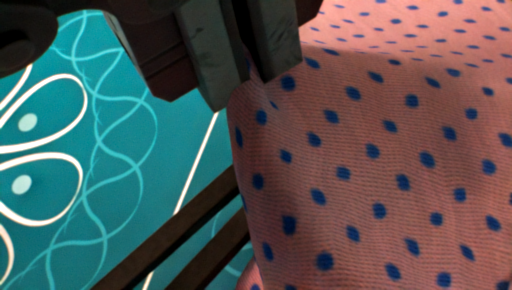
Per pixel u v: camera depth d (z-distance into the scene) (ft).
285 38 0.513
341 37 0.679
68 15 0.998
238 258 0.801
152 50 0.483
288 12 0.493
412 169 0.554
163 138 0.884
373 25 0.719
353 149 0.545
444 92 0.586
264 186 0.515
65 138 0.921
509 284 0.547
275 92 0.548
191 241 0.823
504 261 0.548
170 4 0.416
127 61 0.943
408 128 0.564
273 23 0.494
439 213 0.548
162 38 0.479
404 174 0.551
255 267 0.753
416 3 0.752
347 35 0.688
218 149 0.859
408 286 0.517
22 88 0.969
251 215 0.527
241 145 0.524
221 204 0.775
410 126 0.565
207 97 0.534
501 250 0.550
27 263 0.865
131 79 0.930
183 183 0.854
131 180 0.873
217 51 0.487
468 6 0.746
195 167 0.858
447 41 0.687
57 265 0.854
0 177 0.923
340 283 0.505
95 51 0.962
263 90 0.532
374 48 0.655
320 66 0.567
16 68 0.404
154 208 0.851
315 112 0.548
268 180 0.516
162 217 0.844
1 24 0.377
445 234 0.543
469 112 0.582
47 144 0.924
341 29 0.699
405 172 0.552
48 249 0.865
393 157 0.553
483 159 0.570
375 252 0.517
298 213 0.513
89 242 0.855
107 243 0.849
